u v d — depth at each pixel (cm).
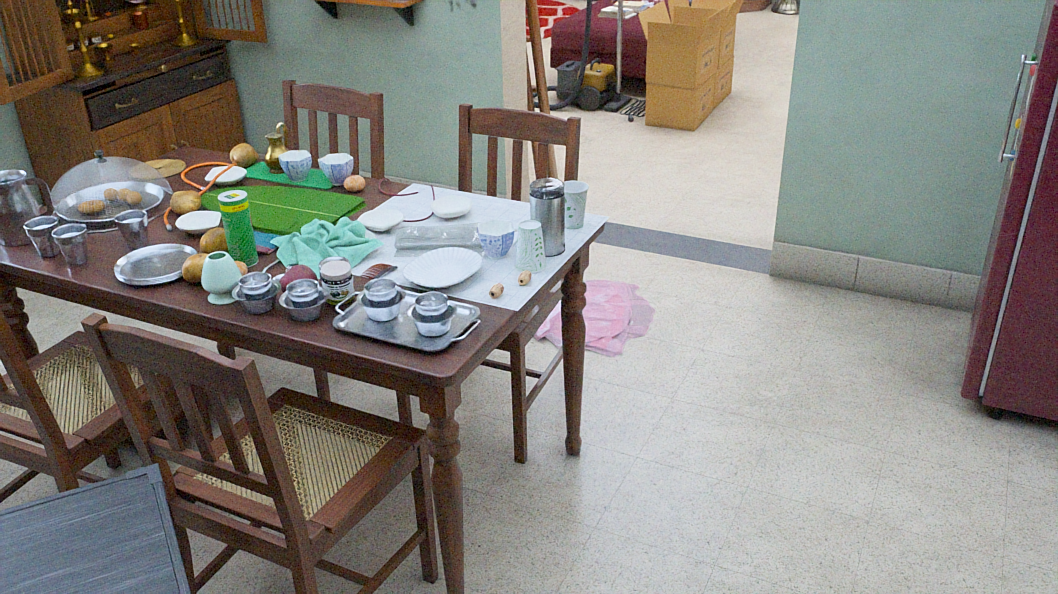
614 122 560.3
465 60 403.3
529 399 279.4
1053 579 237.5
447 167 432.3
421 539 231.1
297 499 182.7
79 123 390.9
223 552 225.8
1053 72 244.6
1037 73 247.2
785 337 342.2
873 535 252.4
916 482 270.9
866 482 271.3
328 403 231.0
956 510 260.3
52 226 234.5
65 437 220.6
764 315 356.5
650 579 240.1
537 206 226.4
